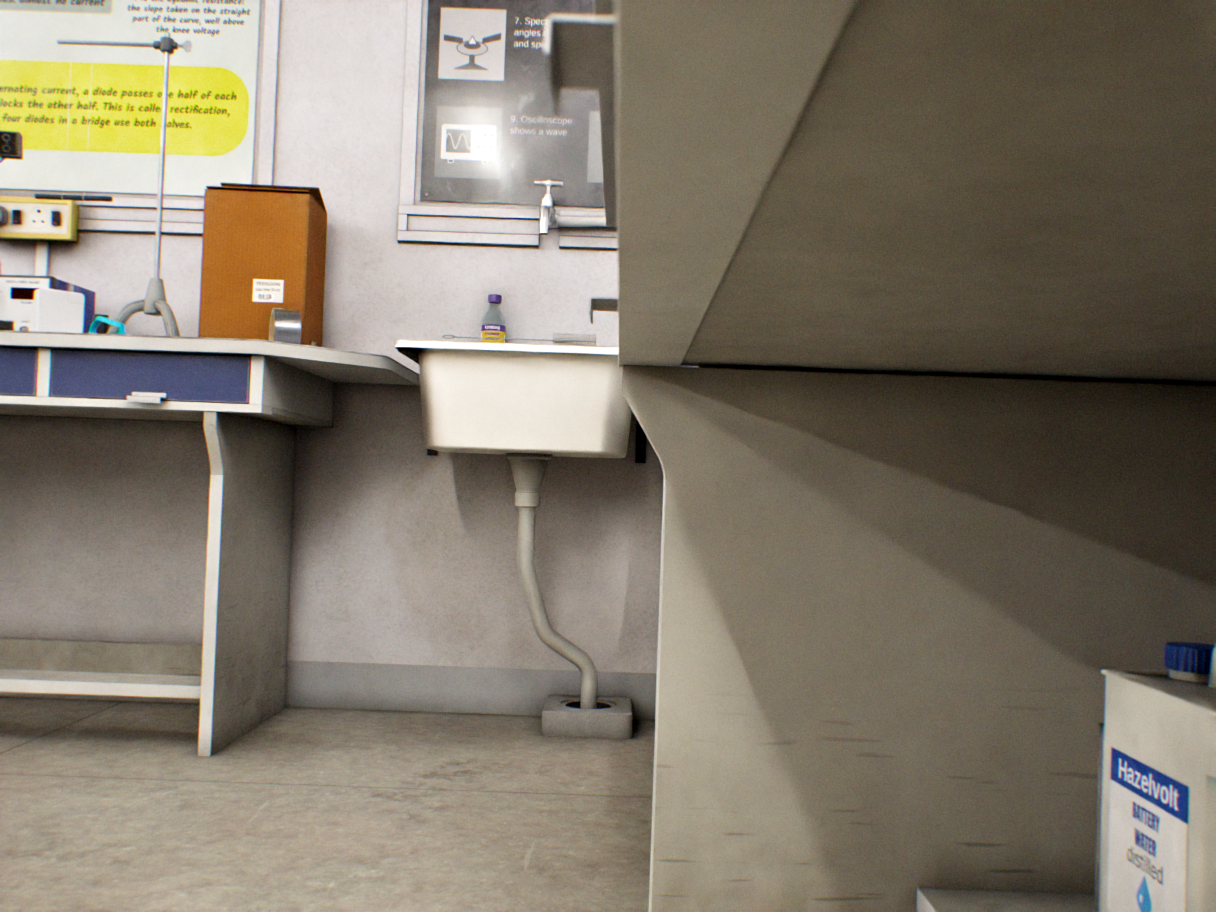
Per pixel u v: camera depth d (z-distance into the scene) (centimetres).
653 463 244.8
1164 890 82.8
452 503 244.7
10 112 246.5
